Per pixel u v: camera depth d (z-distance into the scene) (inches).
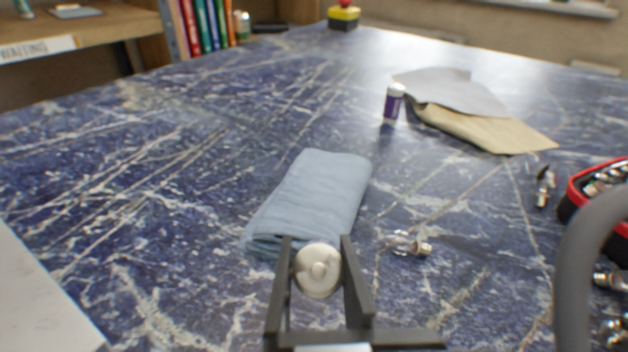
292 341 3.75
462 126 18.26
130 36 32.53
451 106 19.19
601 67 44.21
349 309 5.30
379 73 25.31
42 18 32.21
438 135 17.75
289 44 30.73
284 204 11.18
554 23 46.10
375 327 4.30
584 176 12.51
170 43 36.16
